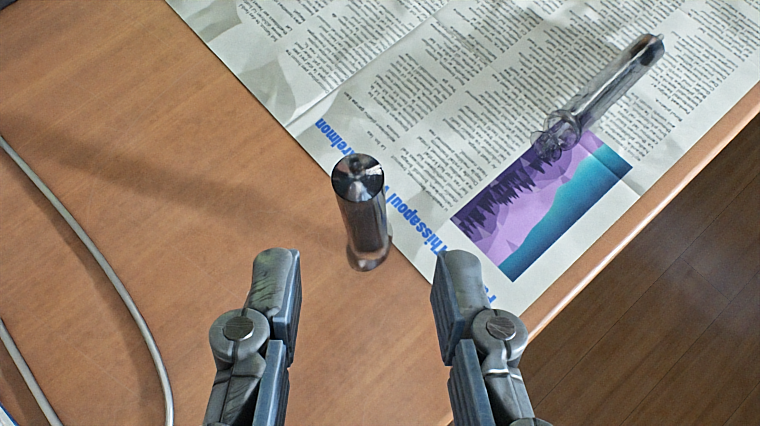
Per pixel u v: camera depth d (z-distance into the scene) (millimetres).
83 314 230
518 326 133
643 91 263
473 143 254
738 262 1031
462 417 125
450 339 140
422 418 213
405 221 241
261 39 278
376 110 262
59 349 225
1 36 283
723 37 273
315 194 248
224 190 249
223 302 231
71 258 239
